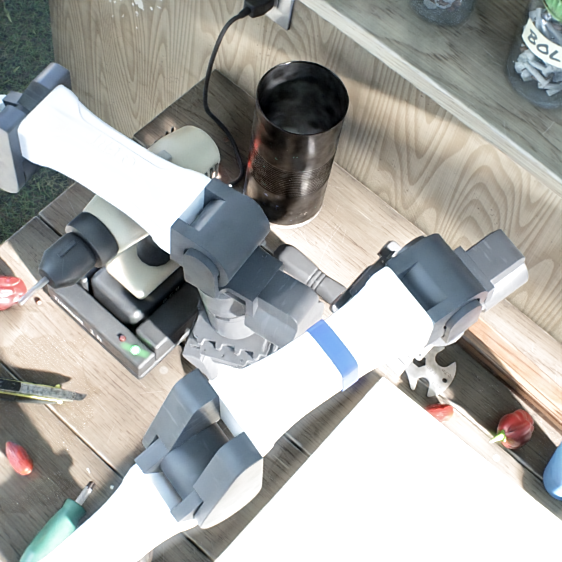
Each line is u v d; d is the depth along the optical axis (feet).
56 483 3.865
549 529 3.768
